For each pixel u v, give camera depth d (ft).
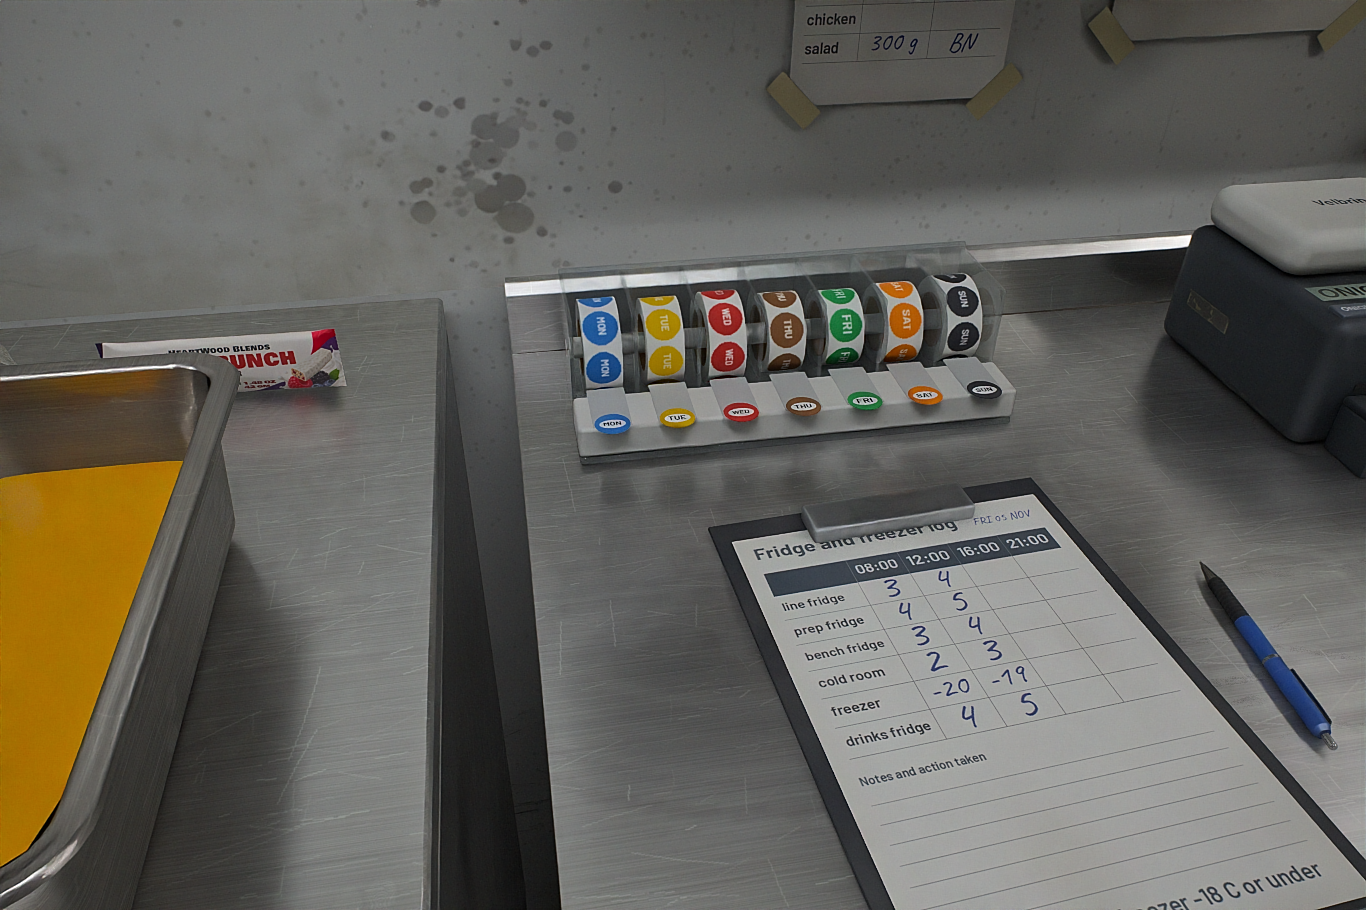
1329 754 1.720
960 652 1.884
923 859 1.540
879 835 1.573
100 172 2.395
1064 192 2.873
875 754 1.697
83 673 1.441
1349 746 1.734
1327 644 1.926
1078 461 2.394
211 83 2.328
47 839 1.017
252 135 2.407
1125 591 2.023
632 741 1.730
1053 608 1.980
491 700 3.157
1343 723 1.774
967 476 2.343
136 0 2.208
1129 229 2.980
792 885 1.520
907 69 2.575
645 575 2.064
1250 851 1.555
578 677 1.844
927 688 1.814
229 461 2.088
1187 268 2.742
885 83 2.586
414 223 2.597
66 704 1.396
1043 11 2.568
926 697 1.797
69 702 1.399
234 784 1.460
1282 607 2.005
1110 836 1.574
